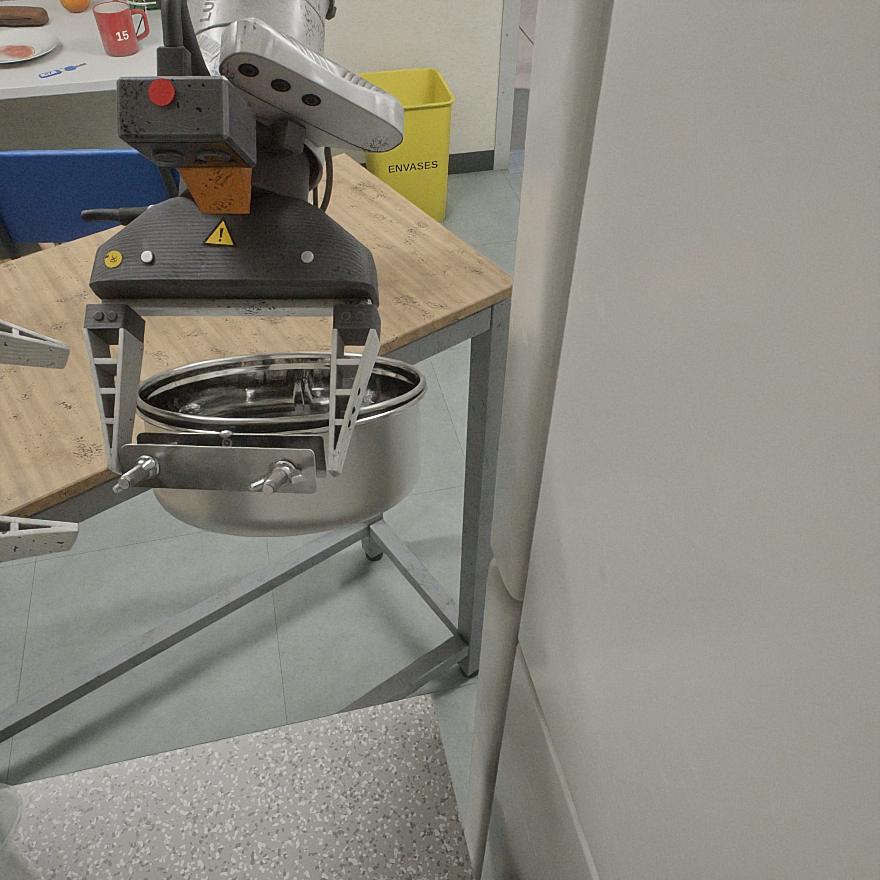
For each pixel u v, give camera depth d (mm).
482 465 1127
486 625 528
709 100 173
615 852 330
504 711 553
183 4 318
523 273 324
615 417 254
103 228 1512
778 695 185
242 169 345
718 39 167
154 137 300
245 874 520
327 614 1691
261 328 865
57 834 535
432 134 2512
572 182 268
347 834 537
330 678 1591
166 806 548
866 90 129
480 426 1080
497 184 2938
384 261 955
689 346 200
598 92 246
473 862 814
